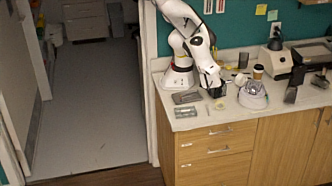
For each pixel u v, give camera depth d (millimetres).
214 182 2197
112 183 2673
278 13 2272
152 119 2519
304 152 2240
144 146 3011
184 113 1911
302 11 2306
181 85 2114
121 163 2847
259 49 2280
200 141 1960
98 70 4109
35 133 3057
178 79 2089
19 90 2716
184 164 2038
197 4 2105
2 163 2428
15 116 2521
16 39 2812
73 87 3812
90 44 4692
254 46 2354
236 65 2340
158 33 2155
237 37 2304
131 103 3543
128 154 2933
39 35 3634
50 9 4882
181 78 2083
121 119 3328
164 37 2180
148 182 2675
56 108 3495
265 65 2237
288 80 2172
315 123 2083
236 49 2330
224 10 2170
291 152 2208
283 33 2371
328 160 2354
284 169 2293
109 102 3564
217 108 1931
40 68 3392
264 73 2247
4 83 2359
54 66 4210
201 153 2018
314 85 2120
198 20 1745
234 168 2165
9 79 2486
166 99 2025
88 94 3693
